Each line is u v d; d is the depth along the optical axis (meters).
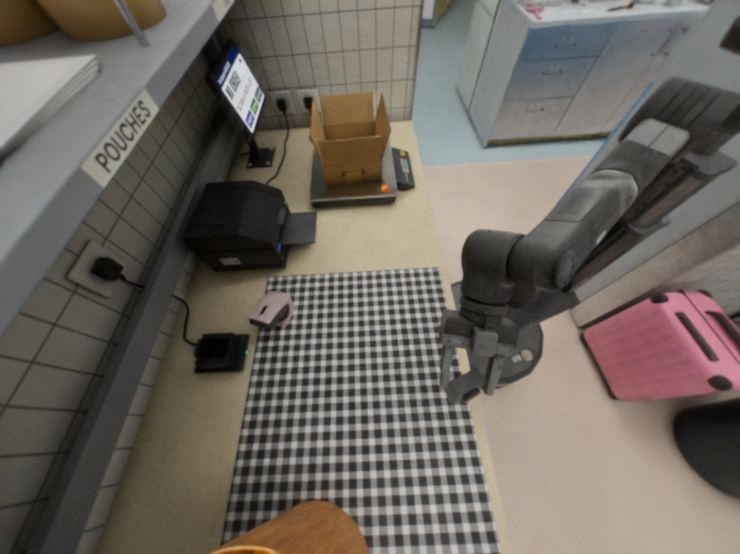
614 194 0.364
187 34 0.264
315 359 0.638
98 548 0.482
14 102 0.186
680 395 1.050
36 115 0.178
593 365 1.436
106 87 0.206
